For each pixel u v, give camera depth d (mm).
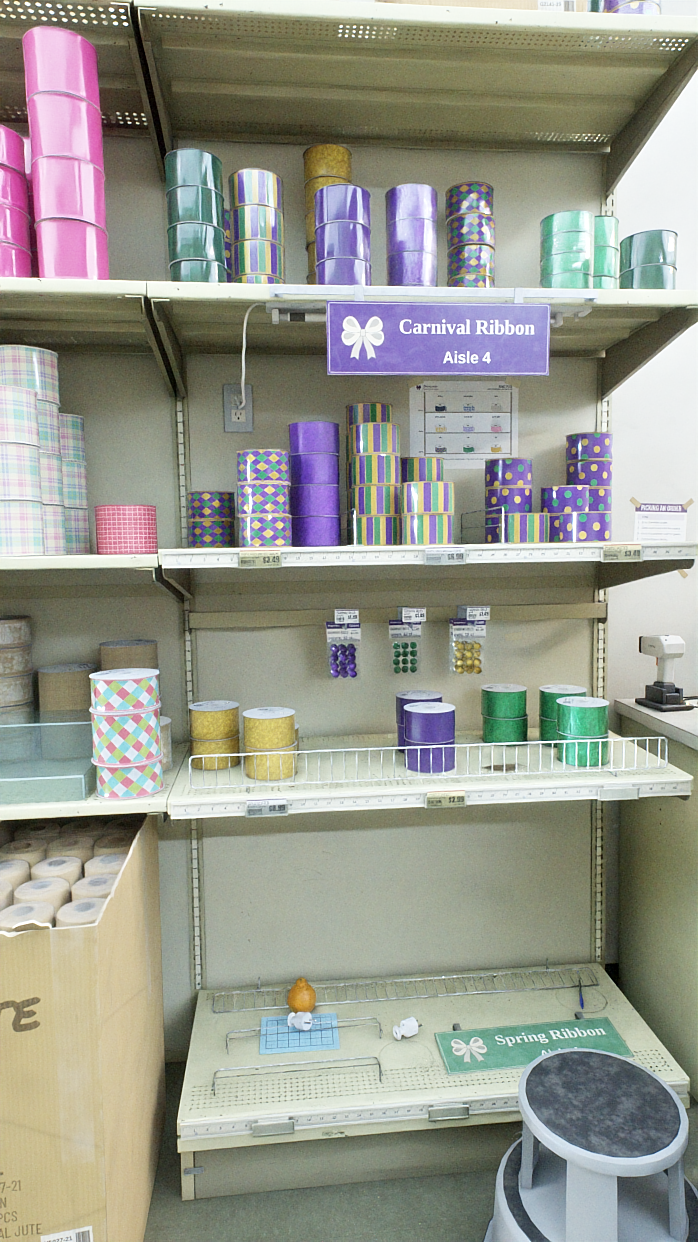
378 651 1984
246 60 1568
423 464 1735
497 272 1931
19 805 1482
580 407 1982
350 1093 1623
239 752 1744
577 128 1841
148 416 1877
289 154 1858
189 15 1439
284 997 1965
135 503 1892
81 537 1757
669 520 2173
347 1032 1822
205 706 1728
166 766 1694
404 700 1789
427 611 1930
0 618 1775
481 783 1573
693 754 1821
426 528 1599
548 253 1653
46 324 1649
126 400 1869
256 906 2010
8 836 1672
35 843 1605
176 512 1899
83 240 1410
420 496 1593
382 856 2033
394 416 1936
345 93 1669
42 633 1897
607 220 1801
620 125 1833
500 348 1456
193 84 1637
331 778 1560
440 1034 1793
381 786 1562
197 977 2006
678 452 2159
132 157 1824
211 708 1705
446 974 2058
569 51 1558
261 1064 1717
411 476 1743
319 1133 1587
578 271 1632
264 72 1607
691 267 2117
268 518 1564
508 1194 1389
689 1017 1879
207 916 2000
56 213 1391
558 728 1722
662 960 2000
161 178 1799
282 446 1915
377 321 1428
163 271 1852
